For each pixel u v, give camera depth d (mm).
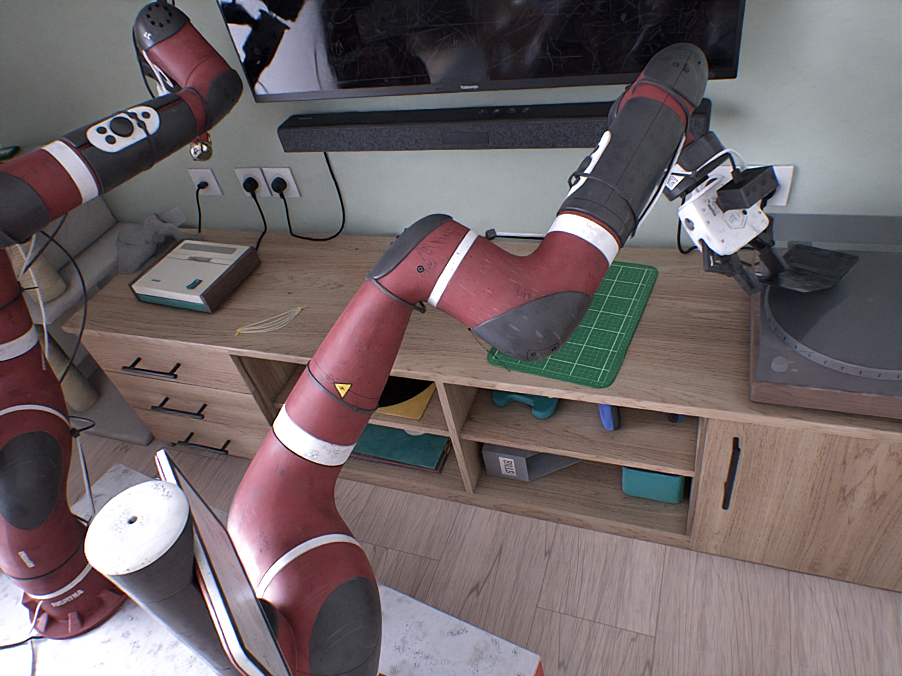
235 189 1685
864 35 983
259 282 1524
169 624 532
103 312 1556
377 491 1639
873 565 1144
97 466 1899
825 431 948
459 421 1348
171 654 1050
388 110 1364
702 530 1247
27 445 963
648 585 1328
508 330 722
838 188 1156
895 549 1094
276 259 1589
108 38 1483
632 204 756
